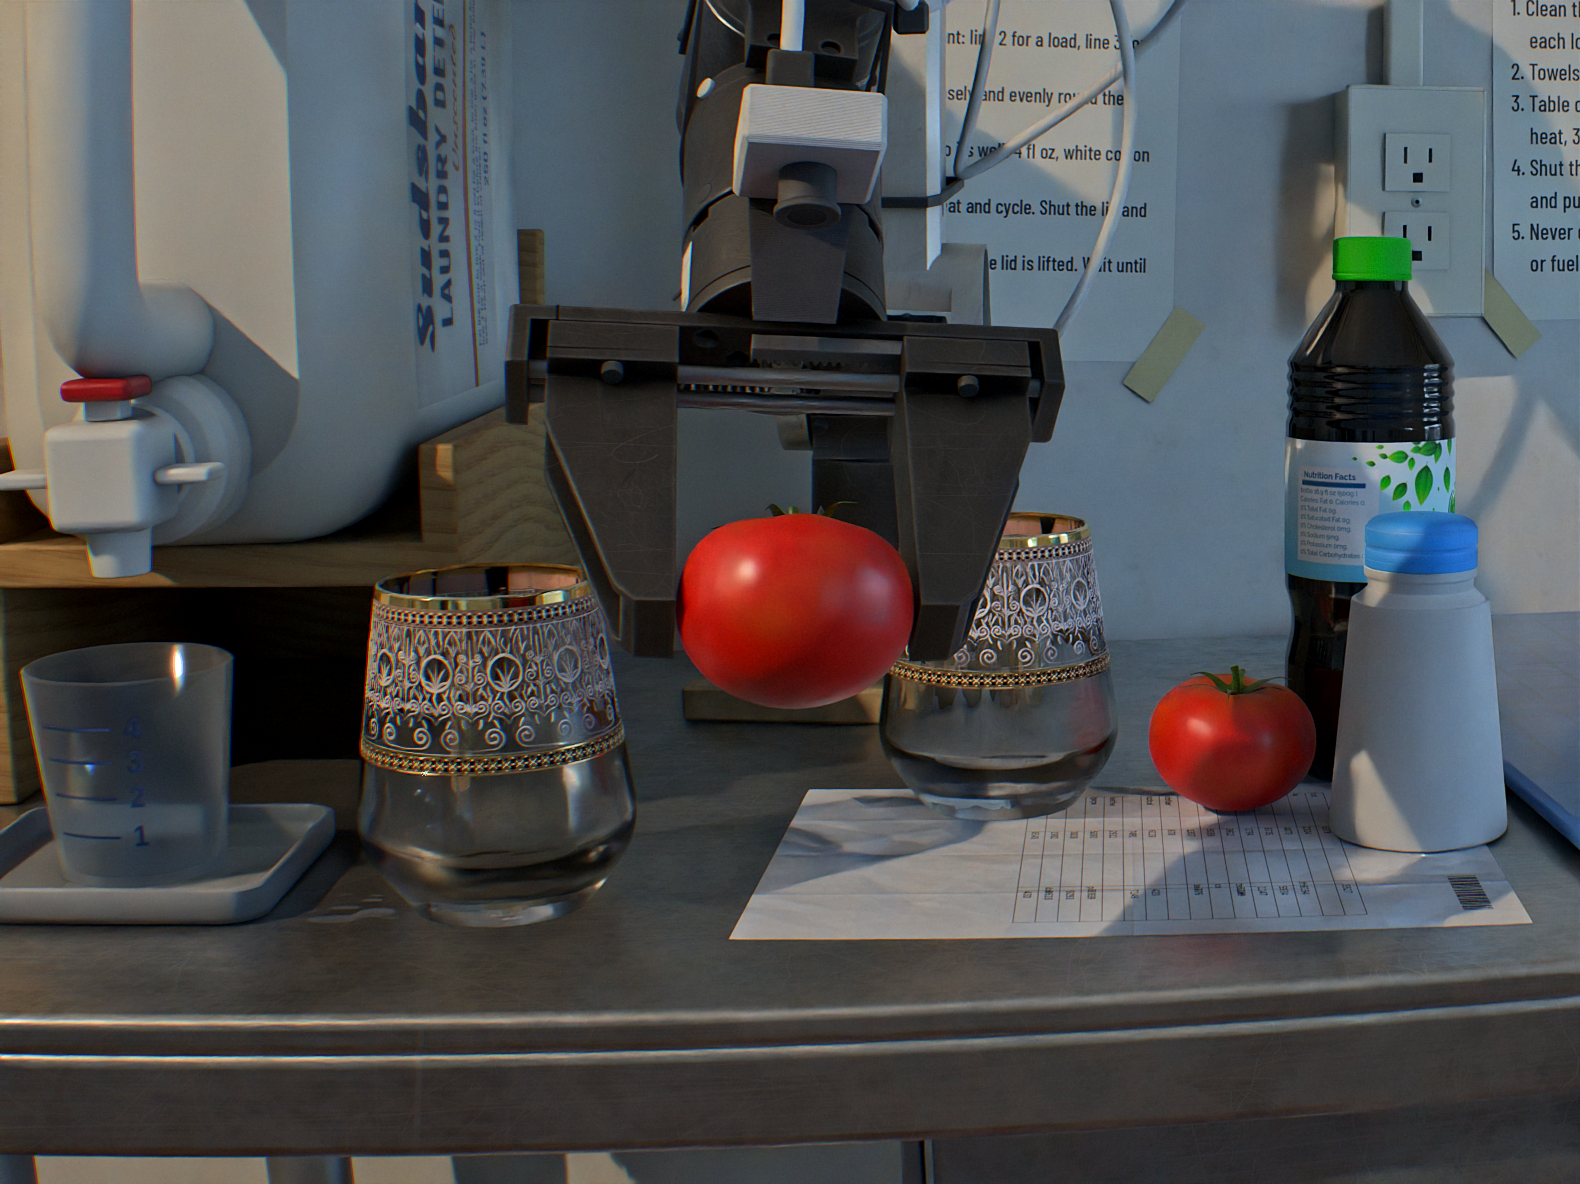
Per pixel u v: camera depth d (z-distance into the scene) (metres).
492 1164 1.020
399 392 0.708
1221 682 0.749
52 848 0.625
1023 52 1.041
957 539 0.531
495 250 0.900
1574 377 1.124
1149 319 1.067
